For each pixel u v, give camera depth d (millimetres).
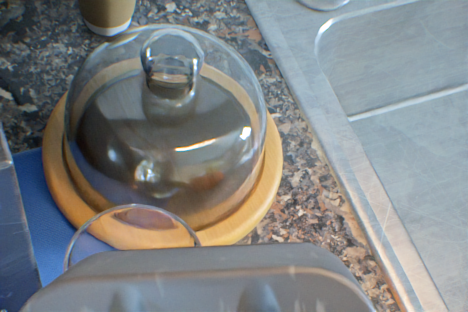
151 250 129
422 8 894
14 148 740
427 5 893
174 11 832
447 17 925
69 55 793
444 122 1026
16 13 807
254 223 723
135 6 829
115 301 107
